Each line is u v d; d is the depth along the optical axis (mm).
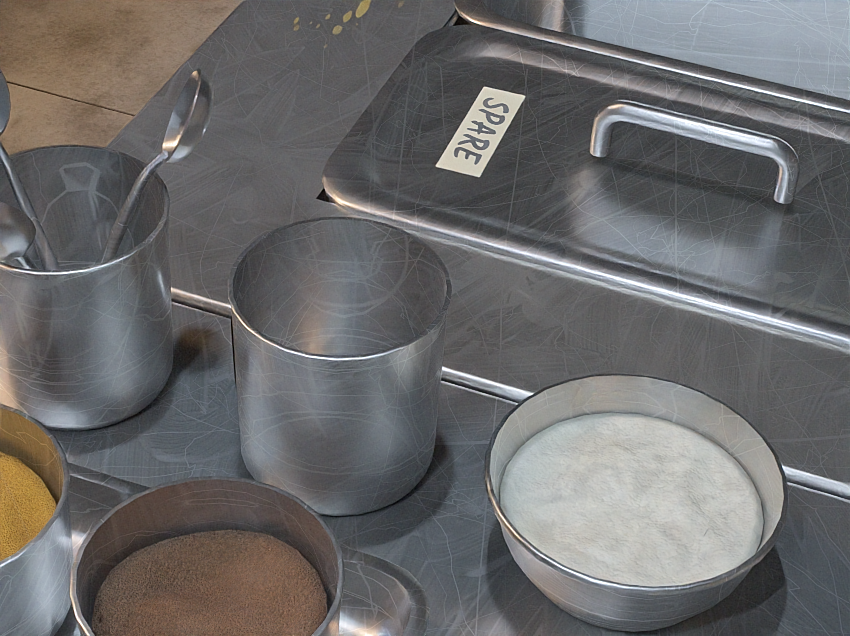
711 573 622
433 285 670
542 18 1090
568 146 868
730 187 847
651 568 625
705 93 901
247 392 654
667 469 660
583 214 826
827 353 759
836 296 788
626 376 676
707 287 783
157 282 682
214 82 898
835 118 889
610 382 677
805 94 907
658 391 677
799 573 664
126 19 2547
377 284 693
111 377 688
